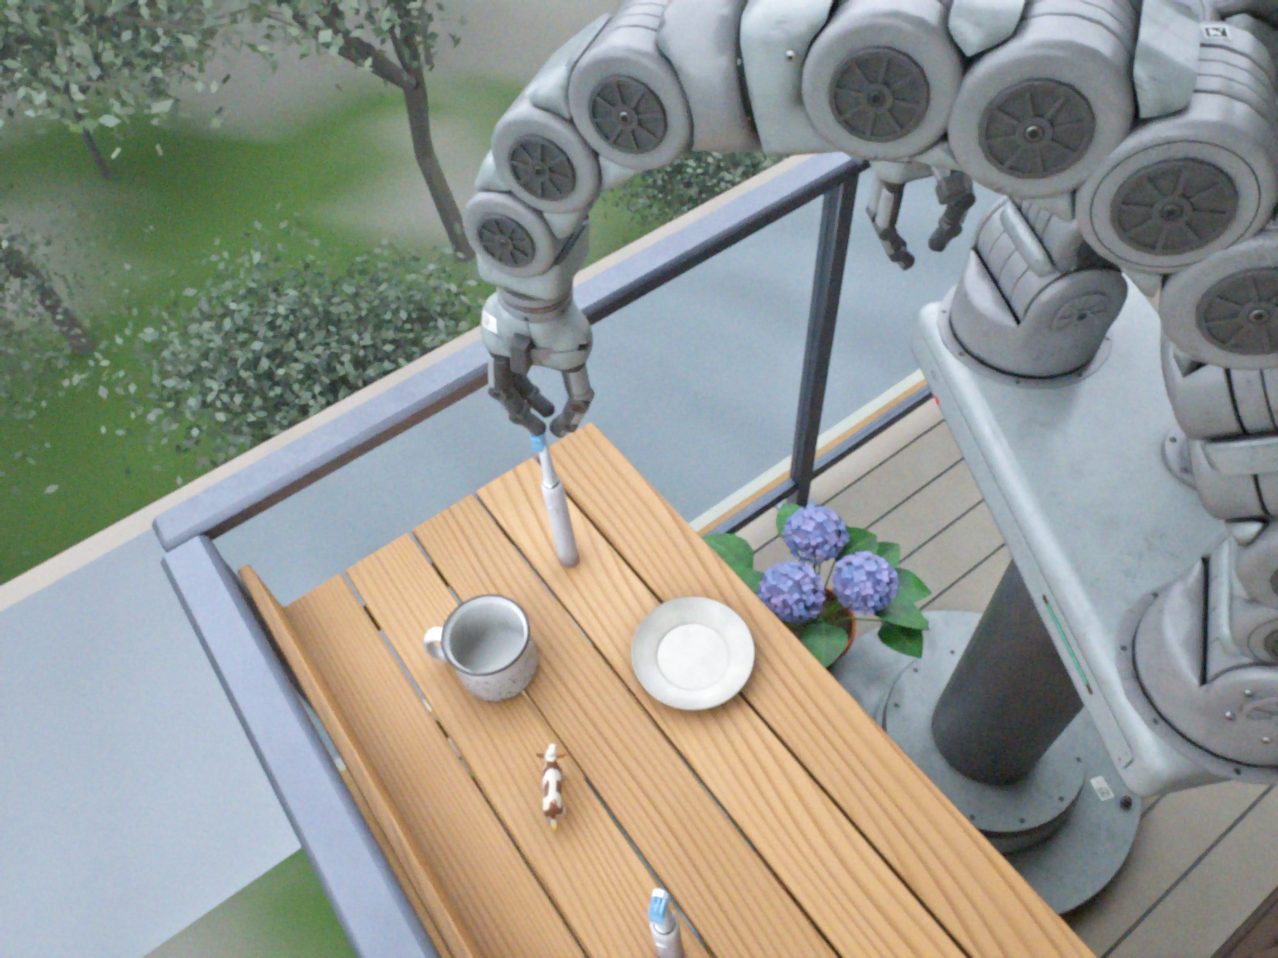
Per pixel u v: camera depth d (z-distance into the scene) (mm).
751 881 868
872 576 1463
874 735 940
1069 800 1442
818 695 968
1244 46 453
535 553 1092
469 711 984
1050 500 912
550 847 898
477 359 1079
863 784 912
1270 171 418
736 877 871
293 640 947
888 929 837
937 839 878
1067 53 413
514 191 603
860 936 835
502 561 1089
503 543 1103
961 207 876
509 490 1147
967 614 1737
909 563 1860
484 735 968
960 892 850
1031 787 1457
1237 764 754
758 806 907
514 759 951
